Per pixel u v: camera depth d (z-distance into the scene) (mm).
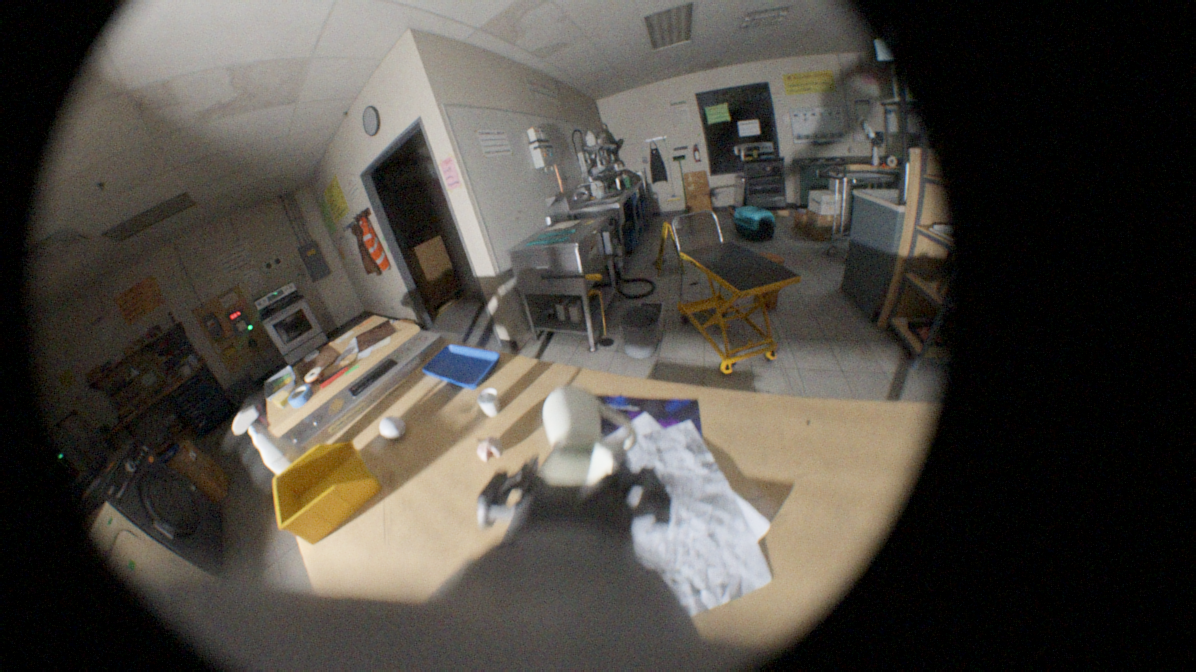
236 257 3060
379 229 2837
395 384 835
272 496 1243
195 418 2057
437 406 683
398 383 845
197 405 2096
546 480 161
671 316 1889
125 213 1016
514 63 2189
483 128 1852
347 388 814
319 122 2063
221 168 1708
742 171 2983
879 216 552
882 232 545
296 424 676
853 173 997
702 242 2936
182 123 863
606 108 4353
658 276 2559
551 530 68
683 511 248
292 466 447
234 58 738
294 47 952
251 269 3262
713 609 110
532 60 2267
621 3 1259
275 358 3558
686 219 4061
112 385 1353
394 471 501
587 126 3763
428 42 1387
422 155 5345
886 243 520
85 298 1102
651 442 382
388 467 515
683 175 4083
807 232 1937
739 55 1977
